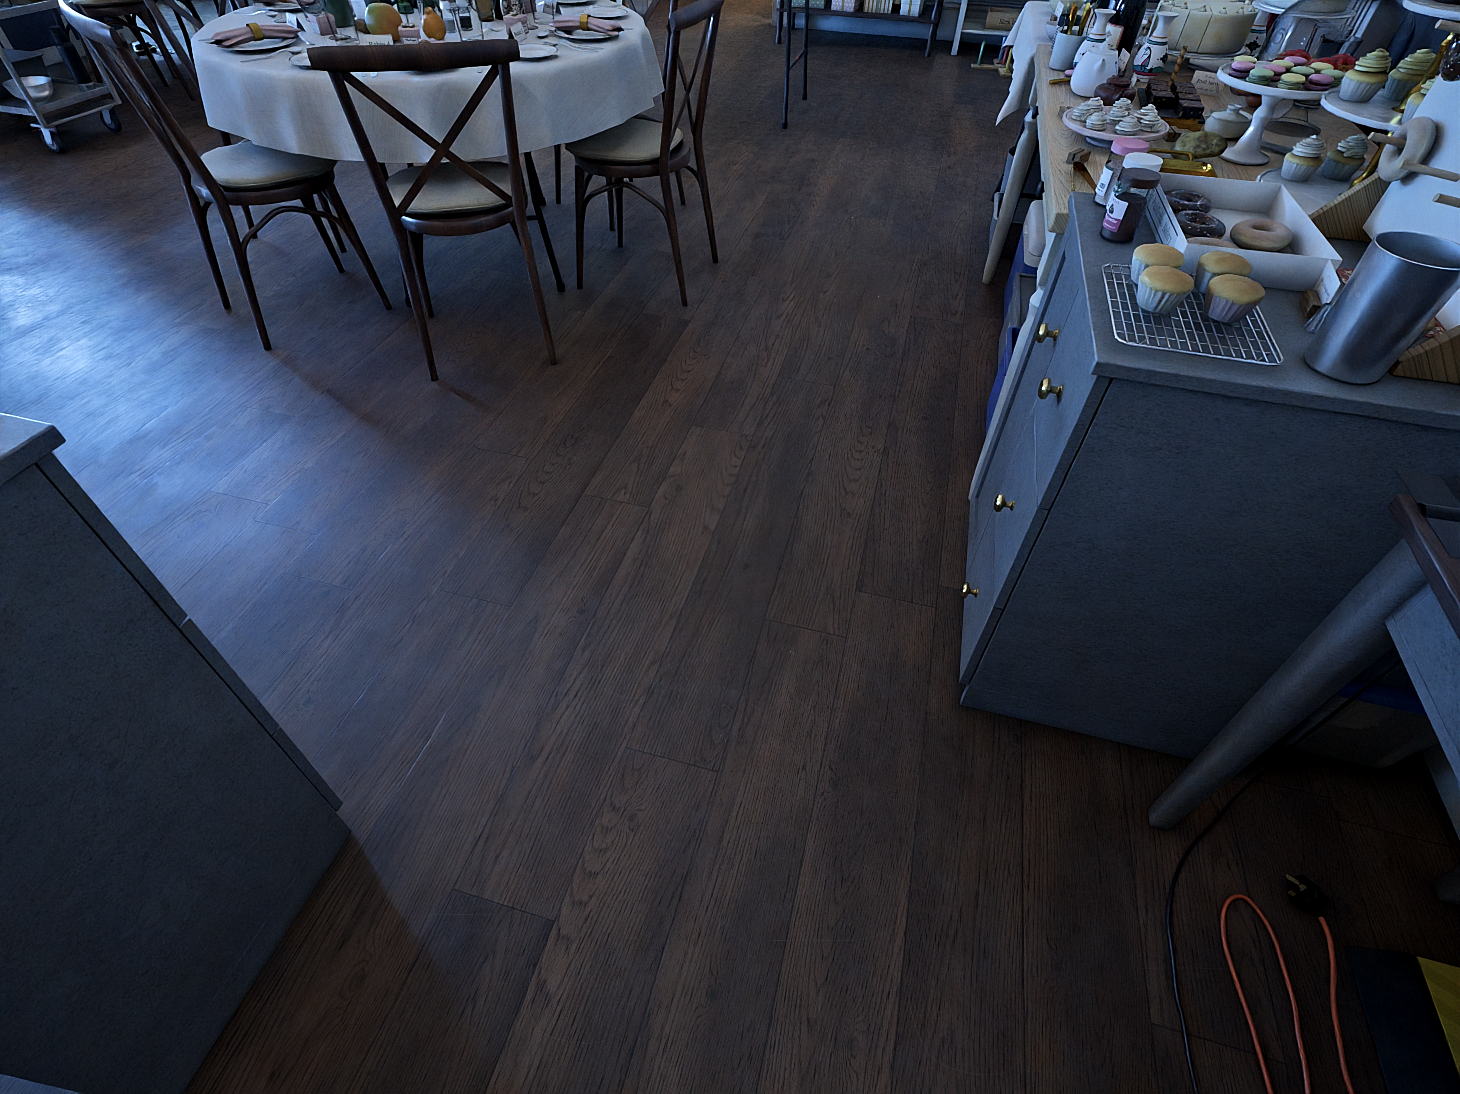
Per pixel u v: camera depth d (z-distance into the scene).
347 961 1.166
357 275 2.787
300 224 3.094
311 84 1.949
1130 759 1.438
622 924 1.211
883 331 2.574
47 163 3.507
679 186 3.263
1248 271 0.982
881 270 2.906
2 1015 0.775
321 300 2.647
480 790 1.367
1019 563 1.208
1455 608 0.735
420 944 1.184
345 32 2.290
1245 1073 1.087
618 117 2.293
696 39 5.545
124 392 2.227
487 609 1.668
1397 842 1.335
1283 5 1.789
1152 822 1.338
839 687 1.541
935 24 5.163
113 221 3.073
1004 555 1.290
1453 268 0.832
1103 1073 1.083
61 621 0.749
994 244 2.730
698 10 2.097
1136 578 1.163
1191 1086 1.075
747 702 1.511
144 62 4.765
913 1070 1.080
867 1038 1.107
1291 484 0.982
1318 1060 1.101
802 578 1.754
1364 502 0.973
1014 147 3.166
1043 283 1.499
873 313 2.663
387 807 1.341
